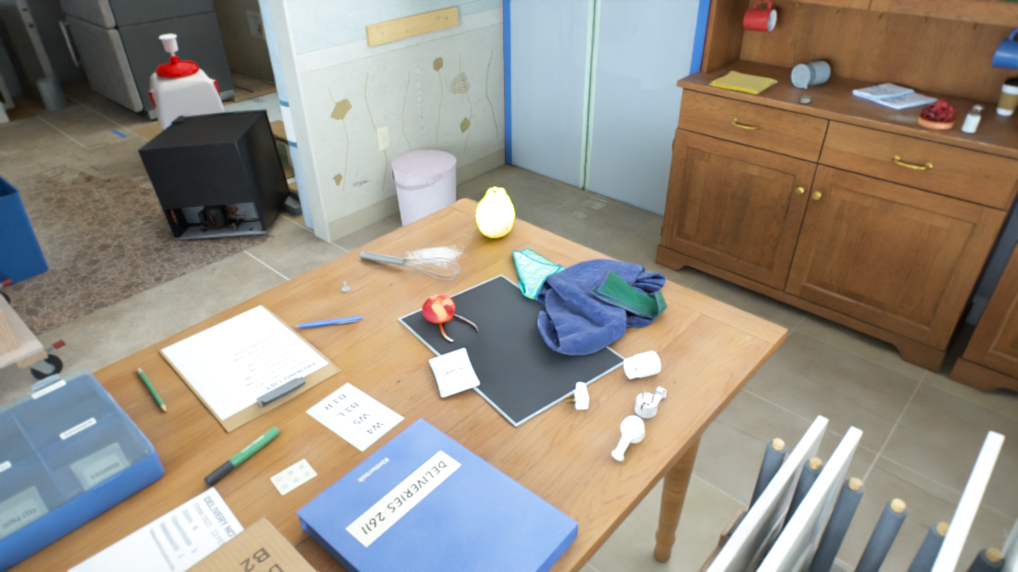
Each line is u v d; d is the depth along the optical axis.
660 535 1.697
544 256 1.610
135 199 3.685
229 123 3.212
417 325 1.378
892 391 2.281
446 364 1.242
